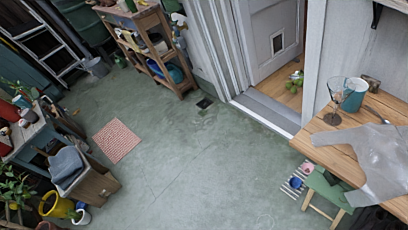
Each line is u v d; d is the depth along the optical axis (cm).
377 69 66.3
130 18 99.3
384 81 68.1
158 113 168.2
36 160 128.1
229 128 158.5
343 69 75.4
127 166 145.2
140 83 189.1
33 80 153.0
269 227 125.1
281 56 180.5
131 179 140.2
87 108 177.9
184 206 131.1
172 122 162.9
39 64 164.0
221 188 136.4
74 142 136.4
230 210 129.8
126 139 156.3
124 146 153.1
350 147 59.9
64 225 125.2
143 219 127.4
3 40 128.3
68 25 164.7
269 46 162.3
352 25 59.1
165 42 144.5
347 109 64.2
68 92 194.9
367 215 126.5
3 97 112.2
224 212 129.3
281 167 142.9
